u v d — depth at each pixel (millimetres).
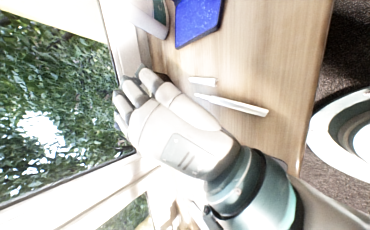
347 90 422
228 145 58
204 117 59
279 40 85
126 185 290
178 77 217
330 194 521
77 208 215
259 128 112
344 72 419
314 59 73
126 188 281
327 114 452
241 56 111
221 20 120
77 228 203
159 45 253
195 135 57
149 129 60
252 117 116
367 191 436
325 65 451
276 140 102
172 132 58
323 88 468
